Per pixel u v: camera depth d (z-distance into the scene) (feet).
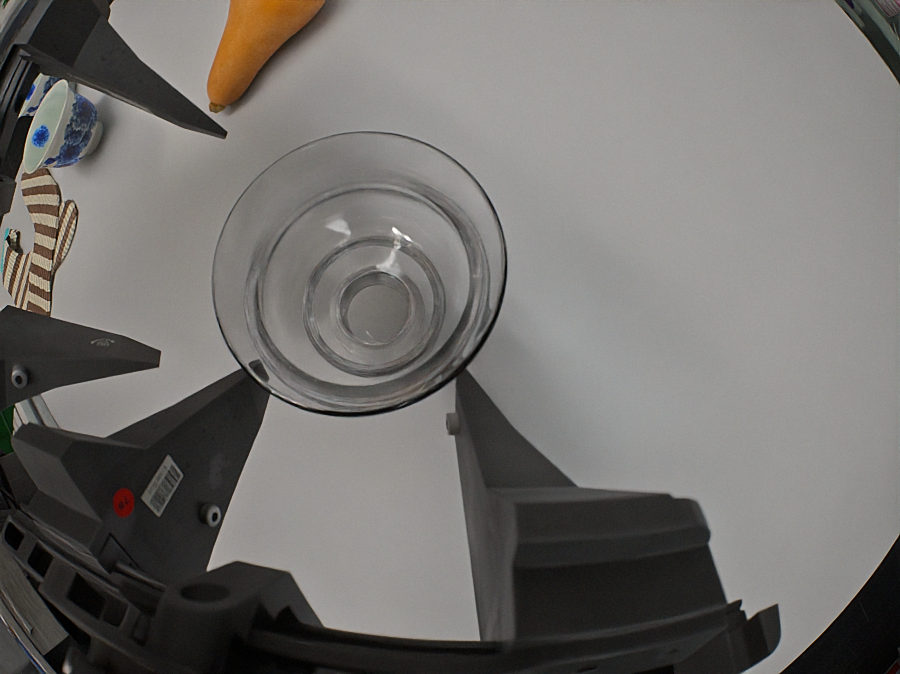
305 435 0.843
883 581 2.718
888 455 0.640
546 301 0.749
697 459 0.739
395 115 0.744
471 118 0.726
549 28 0.678
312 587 0.898
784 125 0.620
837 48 0.520
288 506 0.873
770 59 0.595
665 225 0.701
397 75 0.733
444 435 0.802
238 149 0.794
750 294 0.687
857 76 0.520
